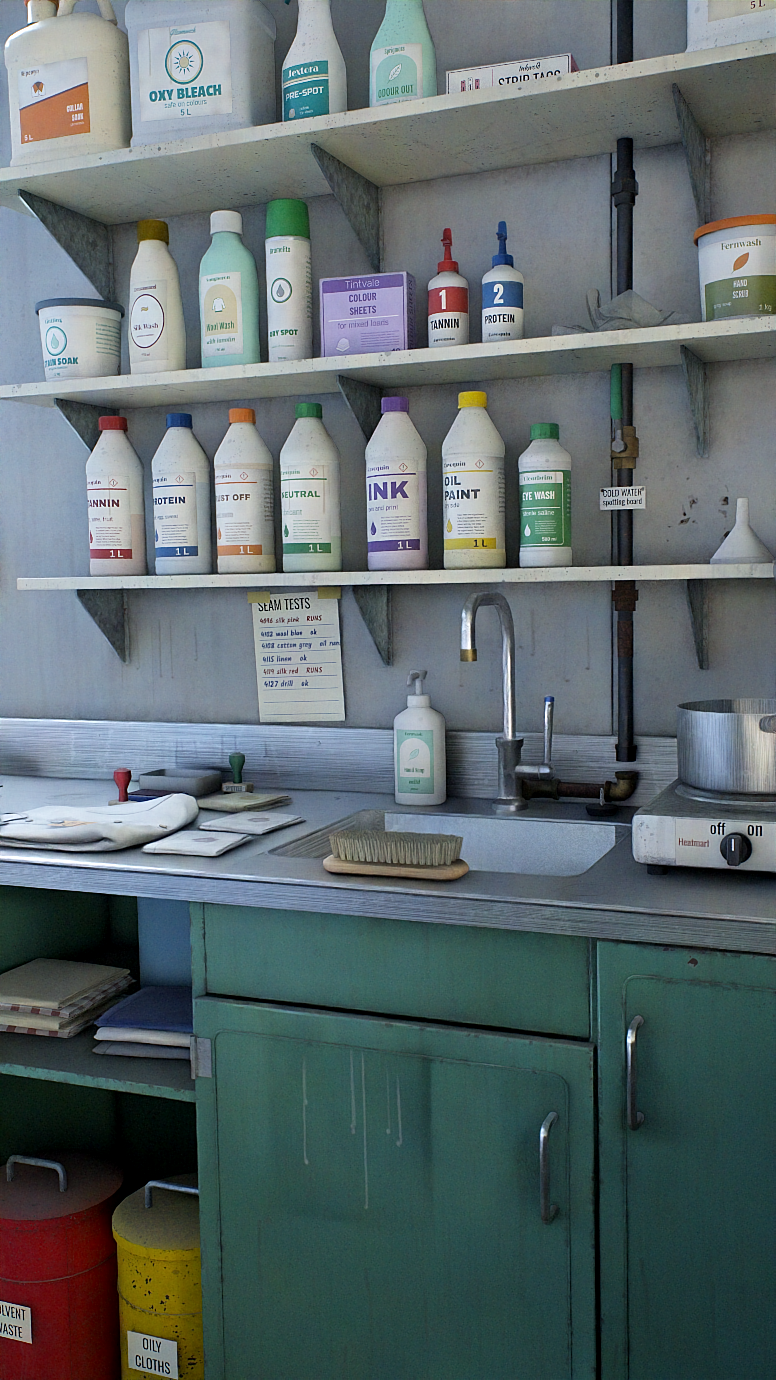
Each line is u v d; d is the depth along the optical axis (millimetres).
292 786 2053
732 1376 1312
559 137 1721
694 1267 1316
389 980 1438
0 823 1767
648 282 1792
